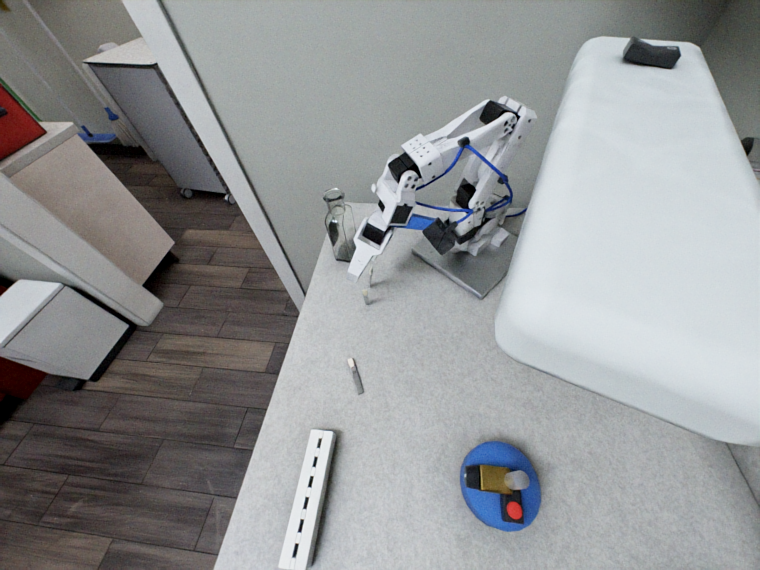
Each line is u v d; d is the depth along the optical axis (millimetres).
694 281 65
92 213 1317
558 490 335
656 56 137
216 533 1011
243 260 1790
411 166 348
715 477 336
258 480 353
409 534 317
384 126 582
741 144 102
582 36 443
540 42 453
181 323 1534
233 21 473
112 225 1406
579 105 122
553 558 301
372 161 646
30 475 1140
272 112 584
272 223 836
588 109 117
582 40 446
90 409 1284
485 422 381
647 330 59
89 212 1305
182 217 2068
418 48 476
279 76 530
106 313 1369
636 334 59
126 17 1825
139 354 1436
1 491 1112
